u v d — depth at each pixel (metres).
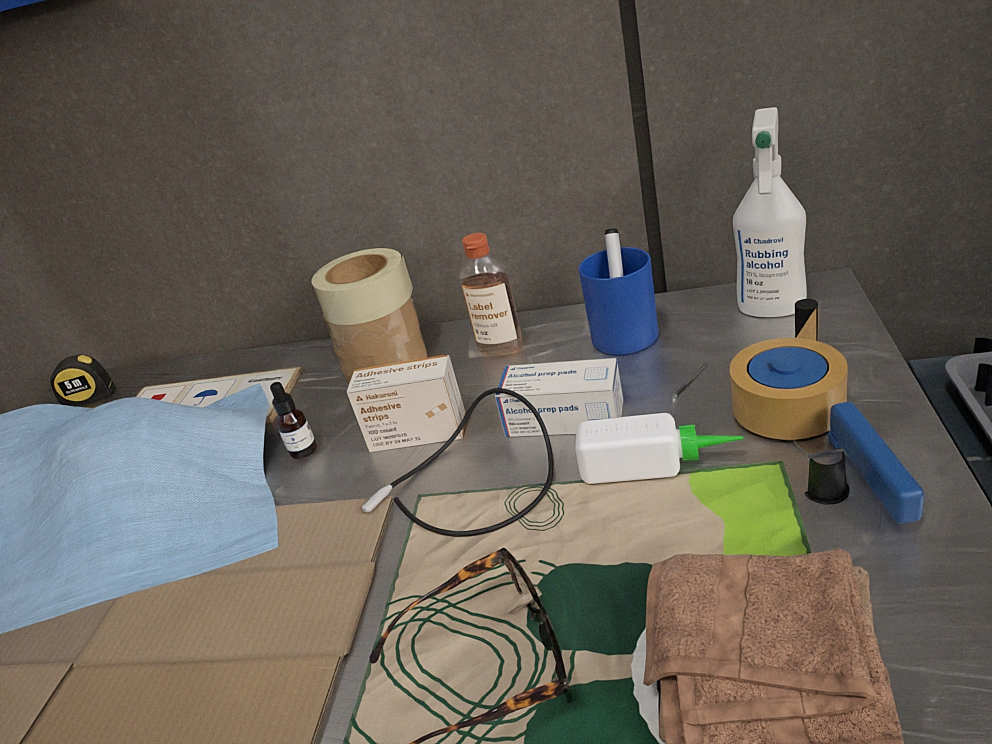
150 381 1.167
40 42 0.981
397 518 0.784
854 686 0.479
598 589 0.652
